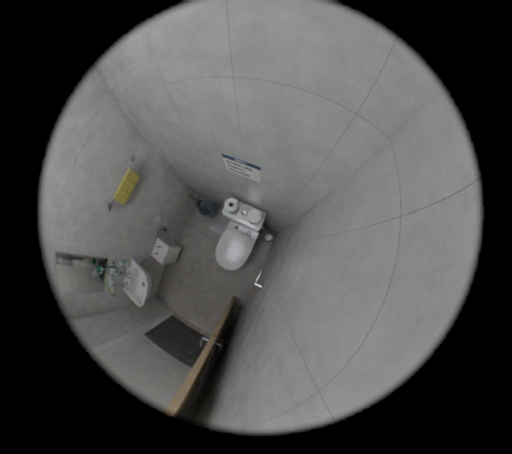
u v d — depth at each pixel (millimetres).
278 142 389
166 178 1220
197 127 455
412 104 71
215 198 1647
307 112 248
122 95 255
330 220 400
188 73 205
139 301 866
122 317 645
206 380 518
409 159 117
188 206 1868
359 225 236
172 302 1553
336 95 173
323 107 215
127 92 244
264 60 154
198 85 250
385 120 150
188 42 100
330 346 123
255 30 82
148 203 1089
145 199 1030
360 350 72
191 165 907
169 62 153
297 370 128
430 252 57
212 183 1106
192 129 477
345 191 363
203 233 1883
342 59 93
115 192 653
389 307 81
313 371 100
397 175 149
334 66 115
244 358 379
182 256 1776
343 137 259
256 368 240
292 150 395
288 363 165
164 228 1477
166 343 1261
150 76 191
